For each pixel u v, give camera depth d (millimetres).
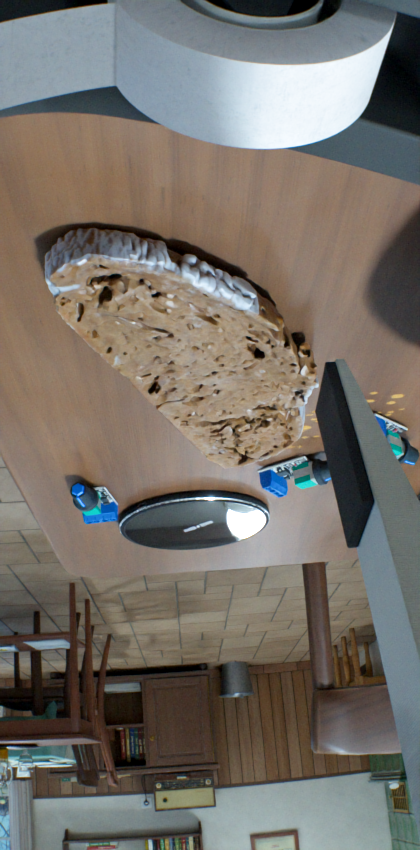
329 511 508
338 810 5618
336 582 3764
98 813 5537
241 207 236
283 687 6036
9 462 393
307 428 386
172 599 3778
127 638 4620
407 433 404
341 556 612
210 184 225
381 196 236
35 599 3589
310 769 5752
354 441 127
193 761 5376
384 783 5689
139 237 245
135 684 5706
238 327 270
